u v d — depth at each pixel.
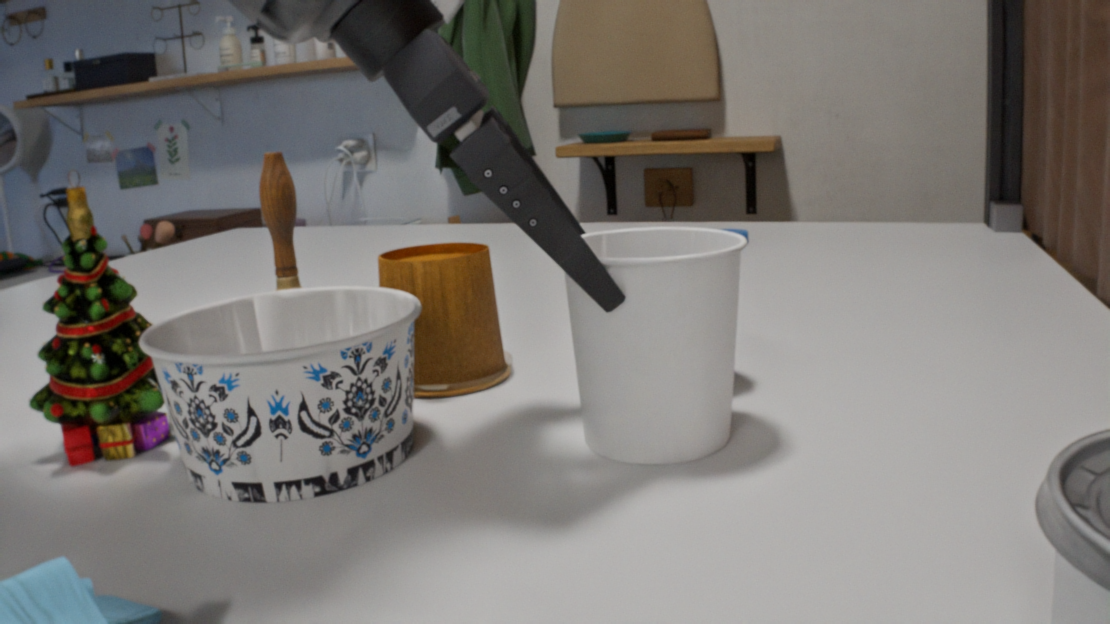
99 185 2.275
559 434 0.480
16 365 0.676
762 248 1.008
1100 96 0.733
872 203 1.674
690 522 0.371
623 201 1.830
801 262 0.915
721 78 1.707
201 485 0.420
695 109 1.738
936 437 0.441
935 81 1.582
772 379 0.550
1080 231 0.787
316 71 1.863
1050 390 0.494
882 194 1.664
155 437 0.484
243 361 0.380
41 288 1.032
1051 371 0.527
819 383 0.537
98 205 2.293
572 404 0.527
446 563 0.348
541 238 0.379
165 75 2.120
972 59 1.552
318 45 1.837
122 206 2.265
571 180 1.854
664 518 0.376
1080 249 0.788
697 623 0.297
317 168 2.041
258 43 1.937
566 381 0.571
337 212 2.052
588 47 1.713
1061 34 0.860
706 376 0.425
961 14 1.538
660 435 0.427
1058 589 0.219
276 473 0.404
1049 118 0.908
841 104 1.648
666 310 0.408
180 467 0.455
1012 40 1.016
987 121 1.072
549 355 0.631
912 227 1.106
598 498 0.400
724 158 1.744
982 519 0.351
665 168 1.770
